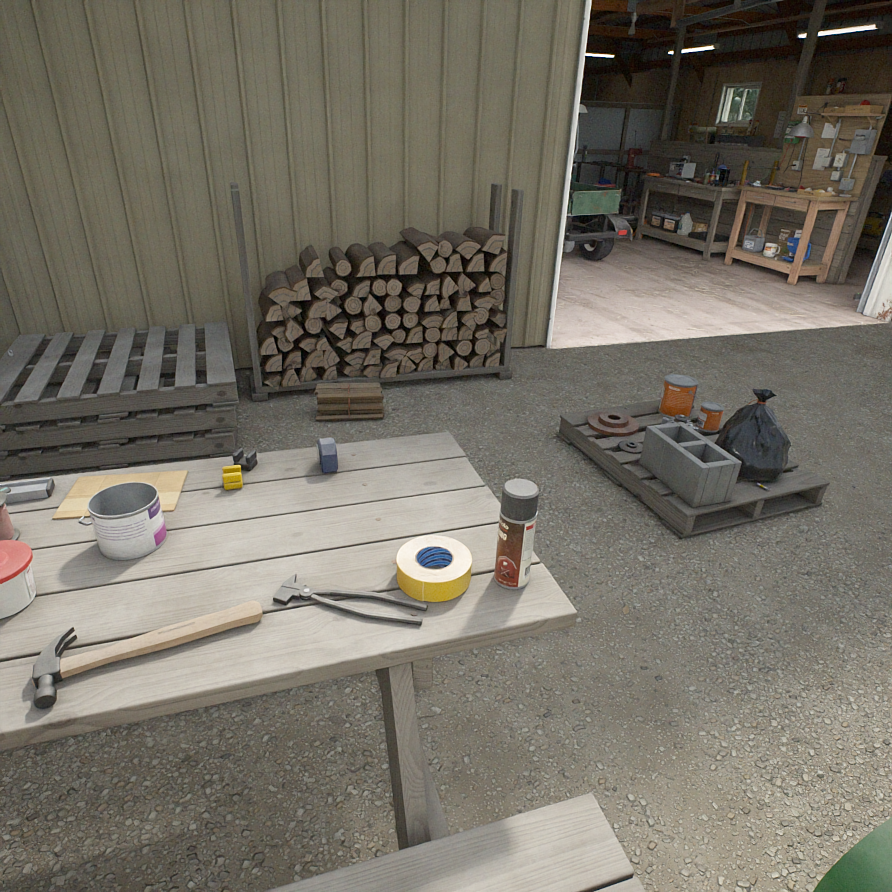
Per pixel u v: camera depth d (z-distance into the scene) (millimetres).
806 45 6918
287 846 1436
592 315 5477
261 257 3765
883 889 1067
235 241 3697
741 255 7422
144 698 899
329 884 971
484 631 1037
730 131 10781
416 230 3726
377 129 3645
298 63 3377
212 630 999
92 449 2859
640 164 12614
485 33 3570
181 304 3772
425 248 3515
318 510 1335
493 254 3718
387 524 1297
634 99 13618
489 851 1022
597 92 14922
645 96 13253
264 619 1045
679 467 2585
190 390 2900
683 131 12279
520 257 4280
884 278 5557
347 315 3713
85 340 3382
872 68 8593
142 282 3634
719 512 2711
